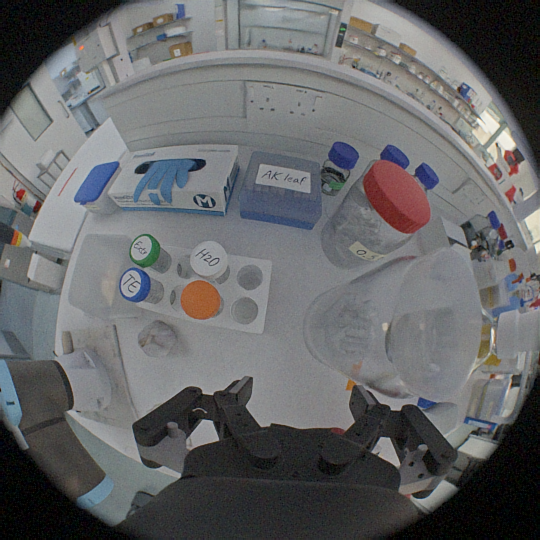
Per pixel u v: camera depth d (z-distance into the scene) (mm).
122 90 176
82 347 207
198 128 319
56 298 1047
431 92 944
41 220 350
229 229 297
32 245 115
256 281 268
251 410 215
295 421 210
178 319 252
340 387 227
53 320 975
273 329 254
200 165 305
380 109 195
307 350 245
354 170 361
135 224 297
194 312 142
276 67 172
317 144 330
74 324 230
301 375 234
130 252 155
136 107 234
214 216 304
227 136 343
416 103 167
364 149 302
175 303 224
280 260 285
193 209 291
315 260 287
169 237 290
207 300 145
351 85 172
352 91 183
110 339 224
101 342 220
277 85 204
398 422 53
